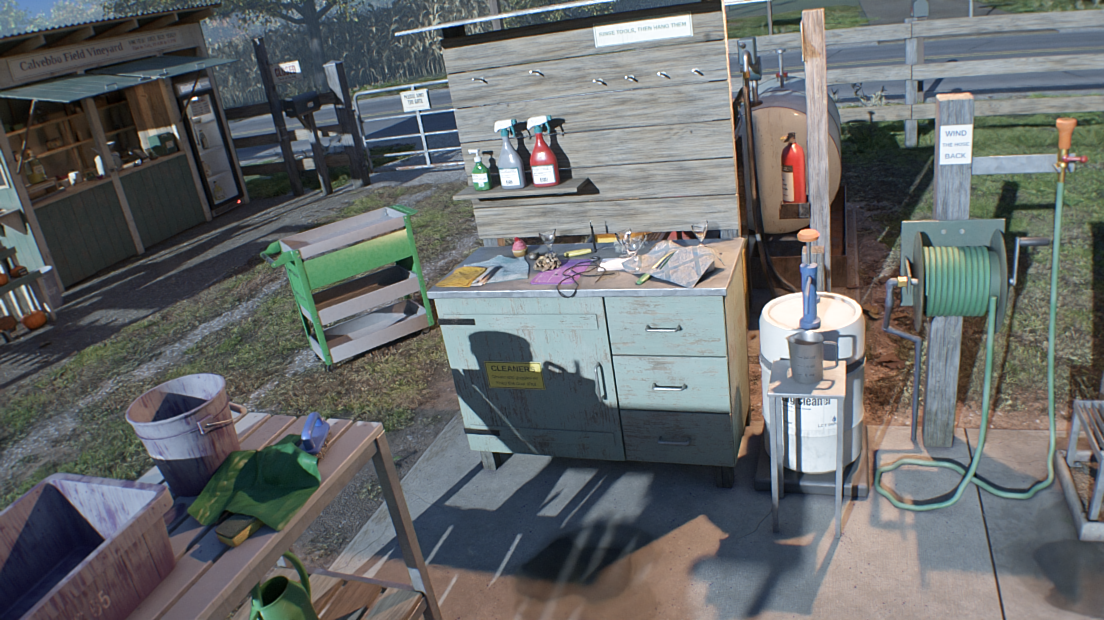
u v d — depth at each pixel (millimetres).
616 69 2724
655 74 2687
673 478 2969
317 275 4123
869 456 2890
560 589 2499
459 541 2808
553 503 2939
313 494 1748
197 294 6210
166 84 8201
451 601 2520
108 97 9224
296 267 4064
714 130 2707
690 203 2856
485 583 2579
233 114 9312
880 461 2850
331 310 4222
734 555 2521
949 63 6524
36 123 8297
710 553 2549
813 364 2336
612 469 3087
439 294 2830
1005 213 5048
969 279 2294
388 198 8275
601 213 2993
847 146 7425
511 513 2919
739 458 3020
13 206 6650
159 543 1501
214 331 5288
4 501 3511
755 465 2960
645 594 2421
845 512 2622
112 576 1378
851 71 6836
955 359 2694
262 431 2066
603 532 2737
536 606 2444
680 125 2739
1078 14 5990
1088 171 5648
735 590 2374
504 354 2872
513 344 2838
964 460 2764
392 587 2253
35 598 1496
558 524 2817
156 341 5313
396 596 2213
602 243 3050
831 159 4191
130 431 4035
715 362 2596
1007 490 2568
